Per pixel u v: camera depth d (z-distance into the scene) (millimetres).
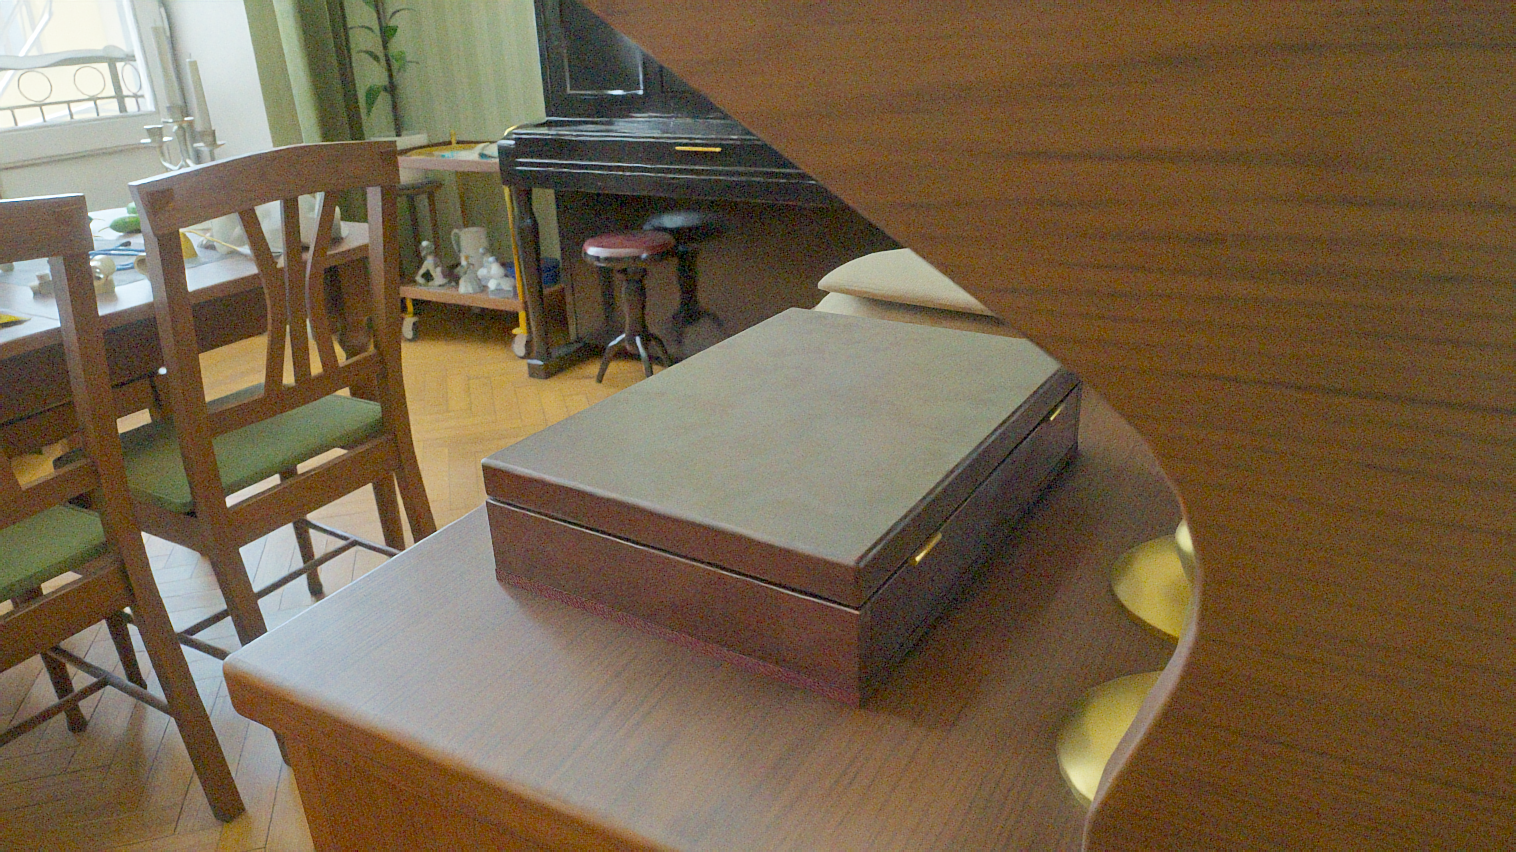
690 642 419
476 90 3833
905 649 410
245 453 1647
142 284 1584
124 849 1495
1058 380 529
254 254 1434
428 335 3875
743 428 474
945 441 452
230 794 1540
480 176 3973
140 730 1751
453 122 3942
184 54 3614
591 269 3389
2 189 2870
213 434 1482
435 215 3953
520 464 446
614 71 3077
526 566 461
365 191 3700
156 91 3581
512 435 2925
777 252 3029
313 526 2062
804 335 602
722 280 3157
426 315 4135
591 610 447
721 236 3103
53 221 1180
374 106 3956
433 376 3431
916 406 492
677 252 3201
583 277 3418
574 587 448
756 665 402
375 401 1967
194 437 1449
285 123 3630
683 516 397
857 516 390
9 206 1131
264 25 3498
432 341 3801
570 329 3522
